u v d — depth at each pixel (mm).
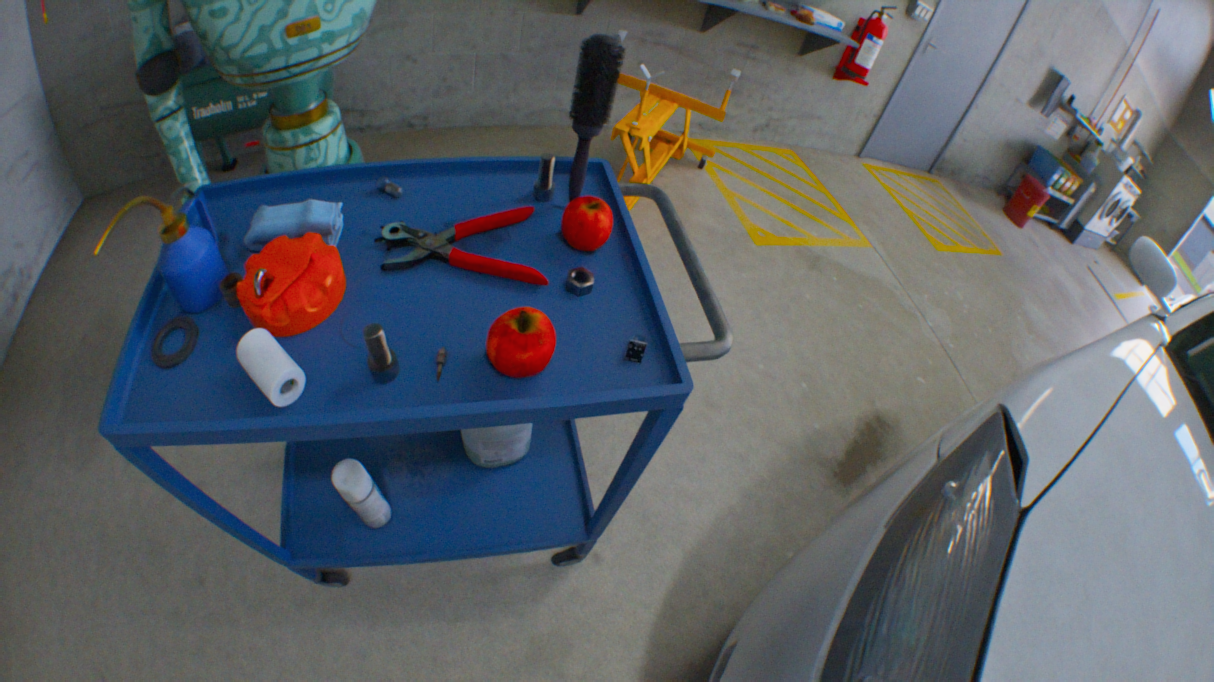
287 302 418
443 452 981
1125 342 691
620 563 1151
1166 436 511
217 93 1221
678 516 1258
